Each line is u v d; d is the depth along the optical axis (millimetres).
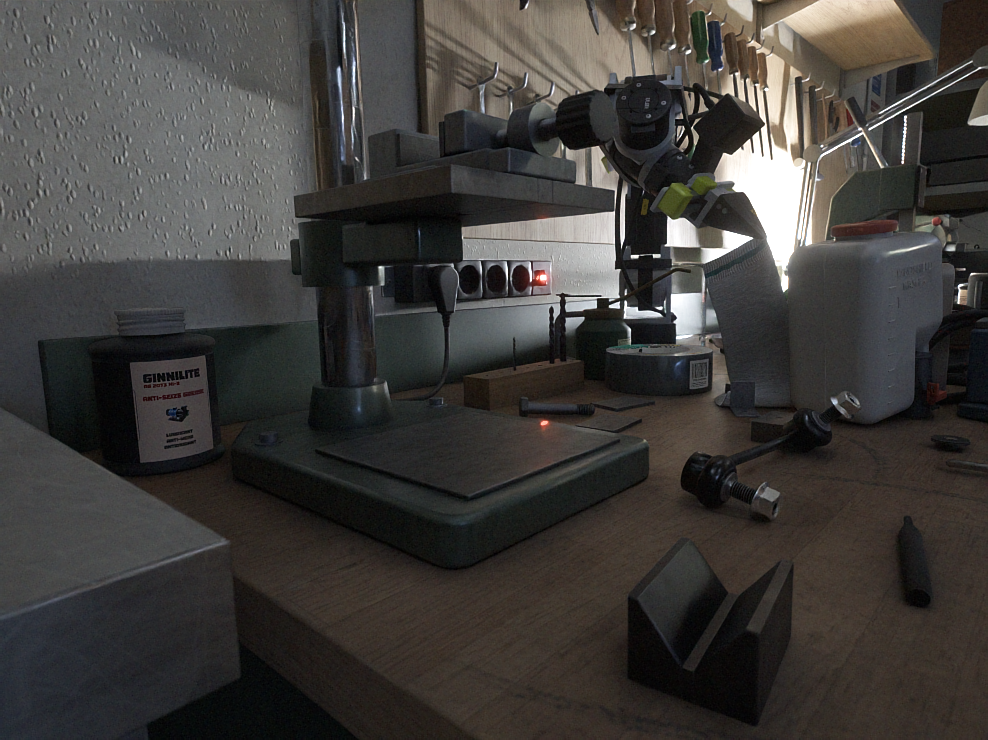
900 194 1314
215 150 632
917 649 239
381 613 273
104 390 473
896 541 334
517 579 300
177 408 483
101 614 138
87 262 558
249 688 337
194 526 167
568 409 639
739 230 667
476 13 849
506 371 730
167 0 590
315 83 468
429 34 792
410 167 391
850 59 1993
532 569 310
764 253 666
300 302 713
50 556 151
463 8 831
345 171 479
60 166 539
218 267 643
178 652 151
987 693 215
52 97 531
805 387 608
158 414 476
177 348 478
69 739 136
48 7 525
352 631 259
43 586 136
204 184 626
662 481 437
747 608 222
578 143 336
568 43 999
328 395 495
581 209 399
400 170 398
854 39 1821
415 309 839
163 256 604
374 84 764
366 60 753
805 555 319
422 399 743
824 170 2010
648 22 1099
